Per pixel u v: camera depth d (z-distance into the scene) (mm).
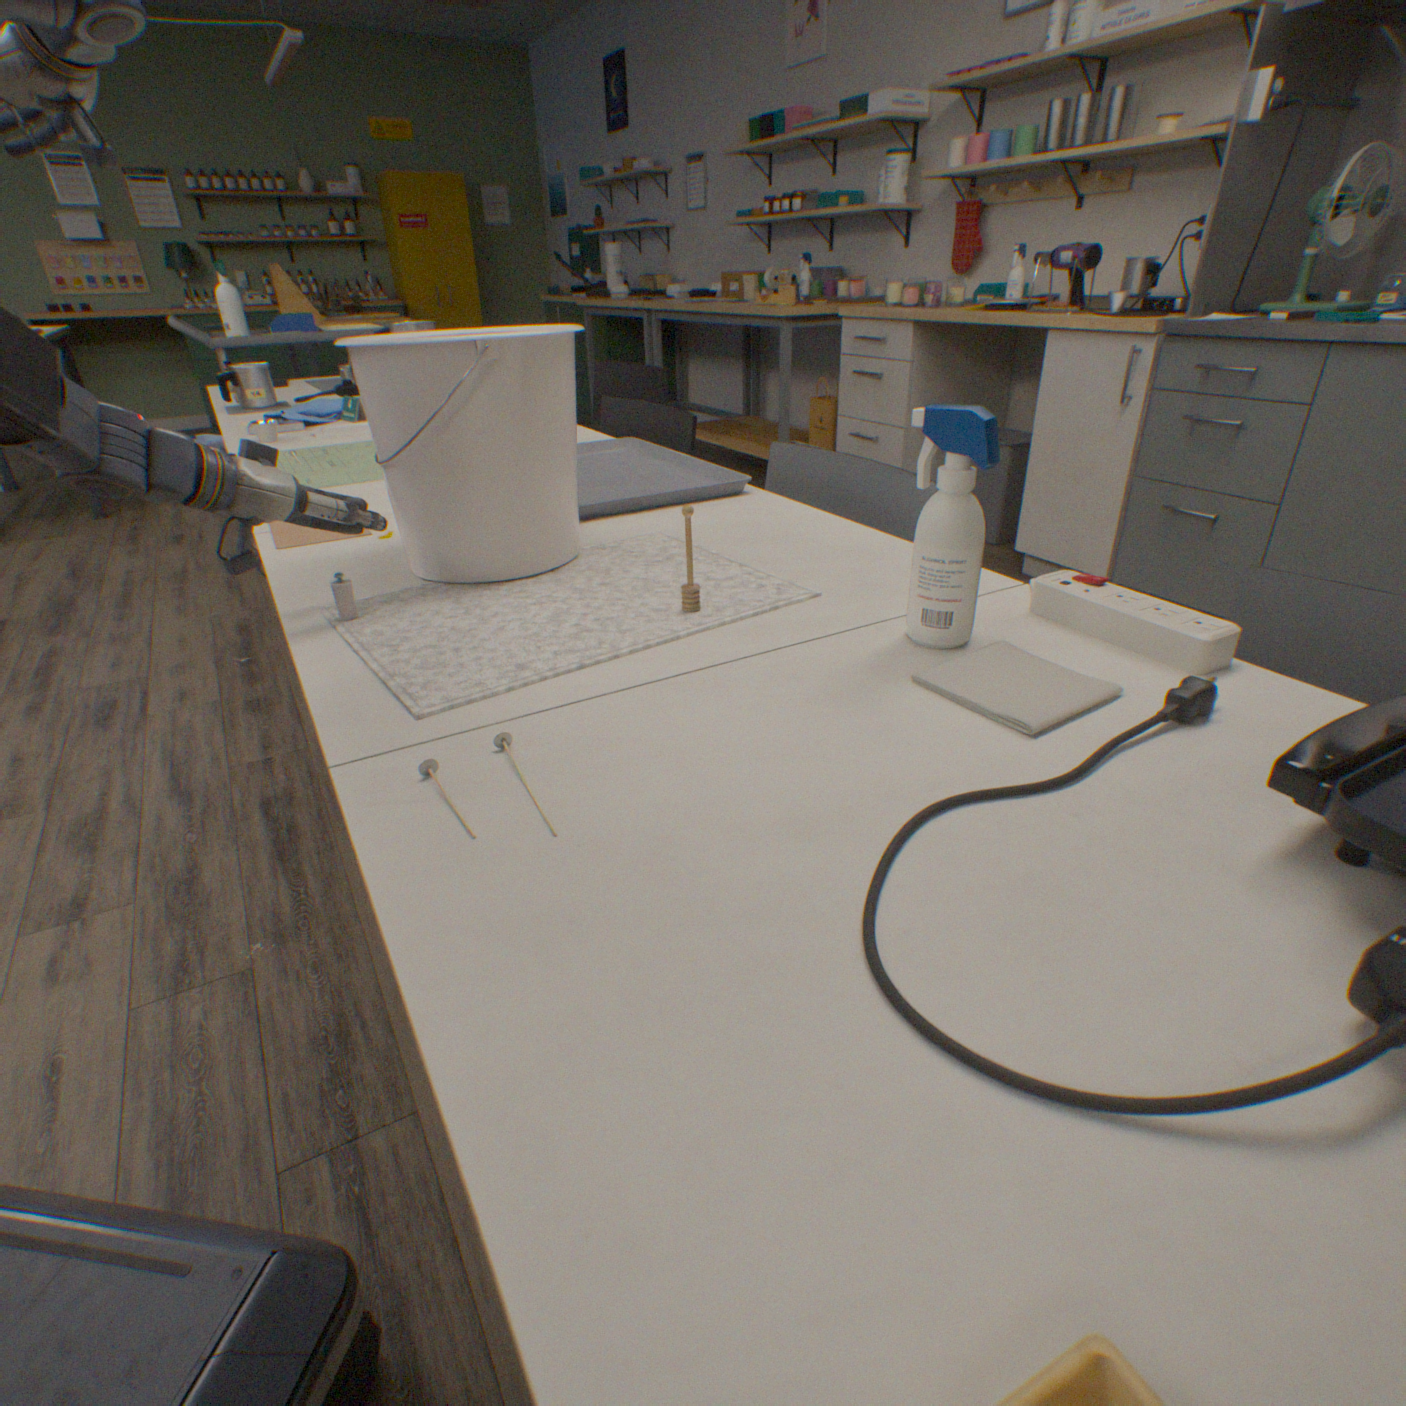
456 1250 1029
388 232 6886
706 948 452
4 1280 766
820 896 487
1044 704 671
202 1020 1361
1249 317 2324
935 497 746
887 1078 376
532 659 783
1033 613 863
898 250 4021
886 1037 396
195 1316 733
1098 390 2663
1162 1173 333
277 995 1405
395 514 984
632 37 5581
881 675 744
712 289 5134
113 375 6509
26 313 5642
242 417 2258
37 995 1419
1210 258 2389
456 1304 974
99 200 6083
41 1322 734
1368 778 477
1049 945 446
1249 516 2358
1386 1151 340
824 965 439
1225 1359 277
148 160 6126
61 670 2620
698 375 5924
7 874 1714
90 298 6267
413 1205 1080
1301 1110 356
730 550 1078
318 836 1806
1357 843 441
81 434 637
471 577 969
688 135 5298
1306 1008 404
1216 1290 296
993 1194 327
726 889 495
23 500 4721
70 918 1589
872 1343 283
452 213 6817
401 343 830
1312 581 759
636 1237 317
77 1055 1305
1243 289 2514
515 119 7149
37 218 5967
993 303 2994
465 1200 1084
